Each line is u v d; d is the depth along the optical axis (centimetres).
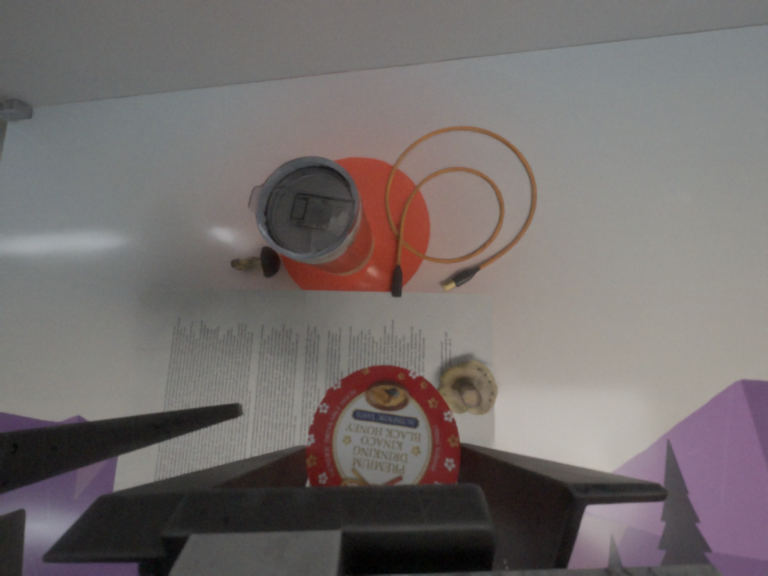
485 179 32.1
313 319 32.2
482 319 30.3
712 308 28.3
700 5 29.4
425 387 14.3
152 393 33.0
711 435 26.8
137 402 33.0
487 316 30.3
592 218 30.6
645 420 27.5
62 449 8.3
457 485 5.0
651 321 28.7
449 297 31.0
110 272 35.7
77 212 37.4
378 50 33.4
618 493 5.4
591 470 6.9
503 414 28.9
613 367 28.5
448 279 31.3
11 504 33.0
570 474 6.4
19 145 39.9
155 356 33.6
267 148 35.8
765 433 26.4
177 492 5.3
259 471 7.8
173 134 37.6
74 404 33.8
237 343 32.8
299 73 36.2
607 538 26.6
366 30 31.1
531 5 29.0
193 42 31.9
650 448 27.2
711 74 31.4
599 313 29.3
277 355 32.1
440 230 32.1
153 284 34.9
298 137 35.6
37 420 34.1
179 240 35.4
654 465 27.0
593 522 26.9
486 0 28.5
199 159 36.6
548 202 31.3
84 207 37.4
